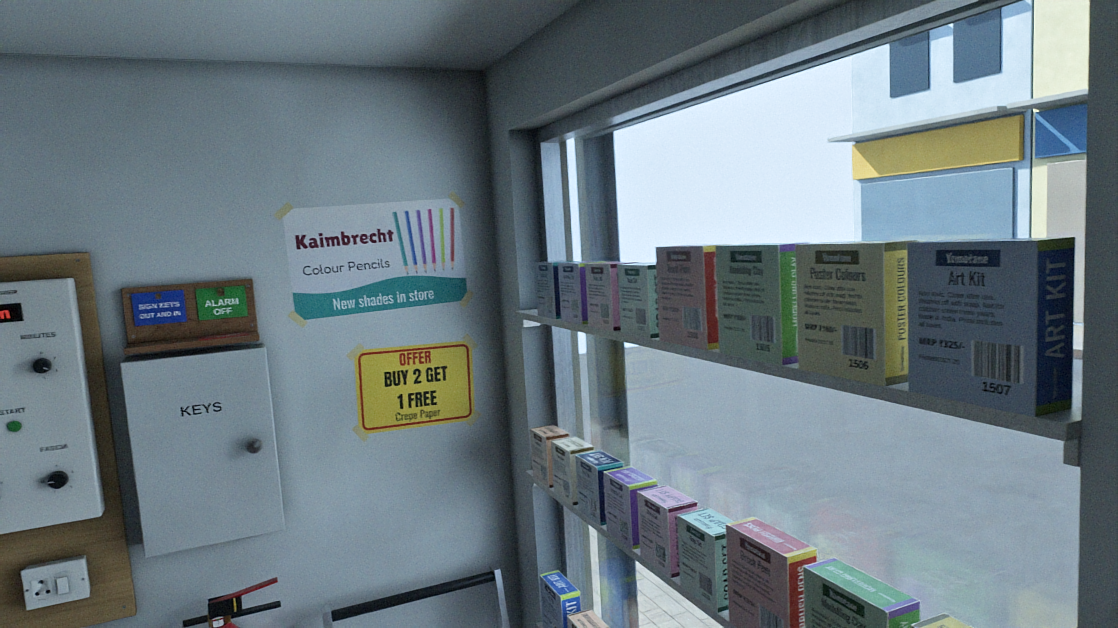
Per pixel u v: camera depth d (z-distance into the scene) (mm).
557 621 1743
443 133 1847
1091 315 597
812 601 916
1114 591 603
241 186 1671
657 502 1252
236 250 1677
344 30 1455
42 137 1514
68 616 1585
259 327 1710
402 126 1805
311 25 1410
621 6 1223
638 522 1352
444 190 1859
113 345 1594
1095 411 602
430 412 1888
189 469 1593
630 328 1273
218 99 1639
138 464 1553
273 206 1701
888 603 824
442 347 1887
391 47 1602
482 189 1899
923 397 735
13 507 1485
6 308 1453
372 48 1601
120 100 1564
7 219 1501
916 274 728
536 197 1800
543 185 1768
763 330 949
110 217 1573
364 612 1762
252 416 1635
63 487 1518
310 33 1461
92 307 1558
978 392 679
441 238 1864
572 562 1880
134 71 1570
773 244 928
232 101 1650
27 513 1496
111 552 1608
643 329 1232
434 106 1832
